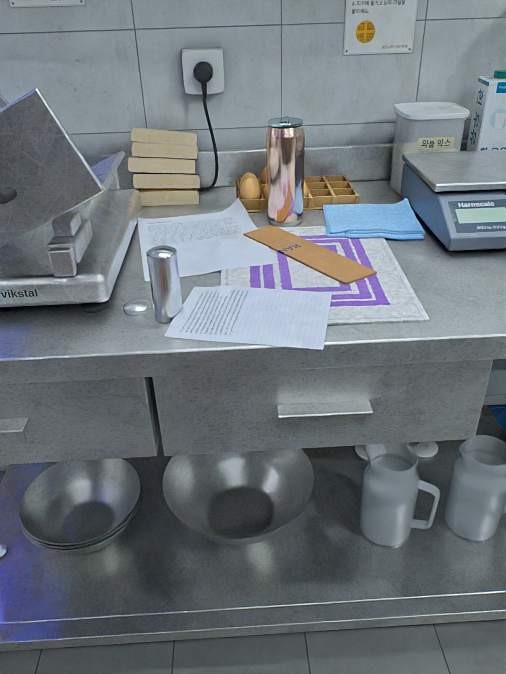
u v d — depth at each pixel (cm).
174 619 113.2
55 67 118.8
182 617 113.5
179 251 98.7
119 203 102.5
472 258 93.3
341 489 141.1
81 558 125.9
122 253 89.4
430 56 121.4
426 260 93.1
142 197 118.8
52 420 78.2
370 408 77.6
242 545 127.8
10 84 120.0
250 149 126.3
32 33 115.3
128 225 96.1
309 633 130.6
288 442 82.6
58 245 75.8
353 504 137.0
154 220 112.1
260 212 114.7
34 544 129.4
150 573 122.2
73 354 71.8
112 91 121.8
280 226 107.6
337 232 102.2
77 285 77.4
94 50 117.5
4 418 77.6
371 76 122.8
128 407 77.7
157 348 72.5
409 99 125.7
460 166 104.3
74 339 74.9
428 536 128.5
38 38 115.8
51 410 77.3
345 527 131.2
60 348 73.1
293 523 132.6
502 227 92.6
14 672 124.8
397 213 109.6
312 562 123.5
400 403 79.8
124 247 91.3
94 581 120.9
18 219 69.7
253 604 115.5
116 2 113.2
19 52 117.0
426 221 102.5
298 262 92.8
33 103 62.9
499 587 117.3
